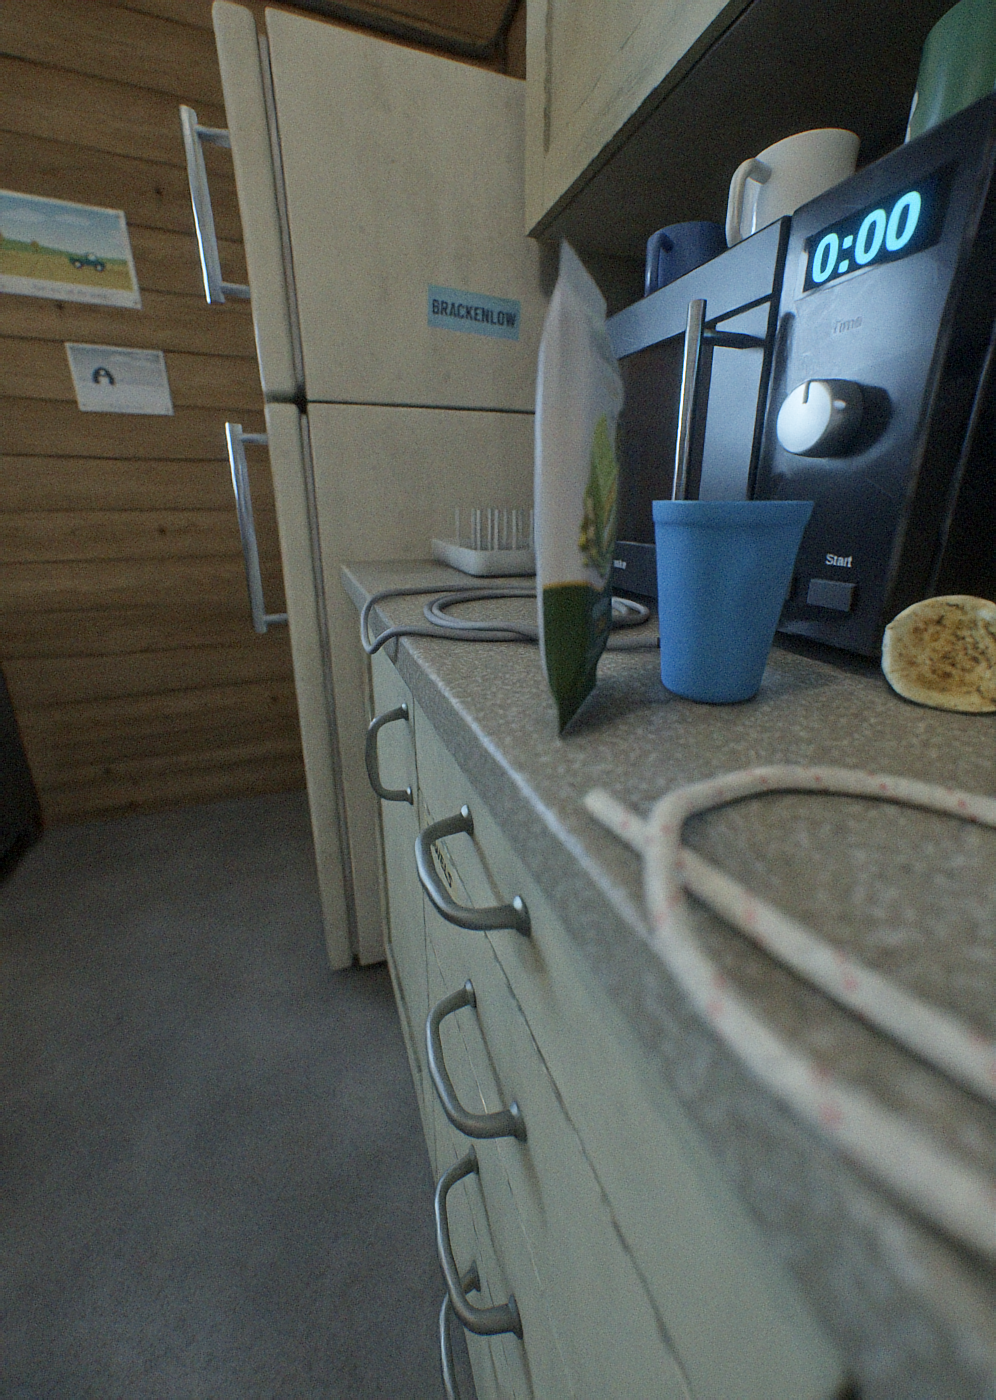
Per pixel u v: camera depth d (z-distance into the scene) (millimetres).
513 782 219
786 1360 144
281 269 827
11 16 1300
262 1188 868
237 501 924
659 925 129
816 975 118
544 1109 301
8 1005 1184
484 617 499
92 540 1616
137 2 1359
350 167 820
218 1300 755
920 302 279
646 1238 207
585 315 207
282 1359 706
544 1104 301
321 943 1336
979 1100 100
